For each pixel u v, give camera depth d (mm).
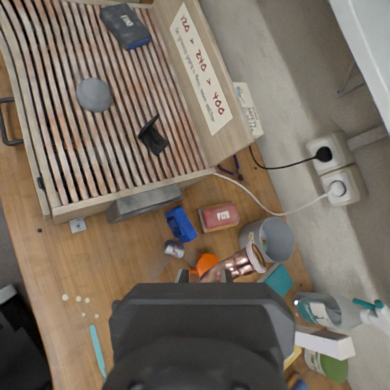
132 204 442
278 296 174
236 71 830
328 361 626
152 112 507
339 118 597
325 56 583
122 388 85
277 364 119
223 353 95
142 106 501
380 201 562
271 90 738
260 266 245
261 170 777
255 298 159
